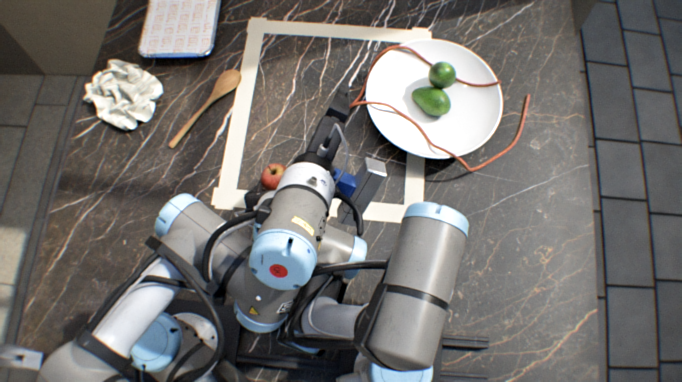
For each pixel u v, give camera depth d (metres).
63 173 1.078
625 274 1.731
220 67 1.160
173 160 1.083
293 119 1.110
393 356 0.506
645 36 2.084
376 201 1.043
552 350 0.932
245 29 1.196
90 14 1.668
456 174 1.059
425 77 1.116
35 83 2.053
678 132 1.922
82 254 1.015
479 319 0.957
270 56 1.168
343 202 0.640
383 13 1.204
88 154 1.093
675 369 1.605
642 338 1.649
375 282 0.986
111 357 0.525
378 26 1.191
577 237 1.007
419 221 0.556
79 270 1.003
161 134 1.105
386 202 1.042
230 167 1.074
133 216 1.041
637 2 2.150
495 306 0.965
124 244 1.021
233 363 0.913
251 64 1.161
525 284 0.978
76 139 1.106
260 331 0.580
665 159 1.880
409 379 0.706
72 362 0.514
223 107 1.124
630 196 1.831
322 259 0.723
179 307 0.950
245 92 1.136
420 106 1.081
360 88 1.134
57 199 1.058
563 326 0.947
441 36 1.179
